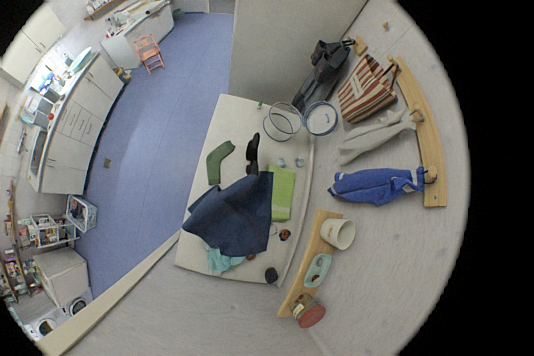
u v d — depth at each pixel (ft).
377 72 0.591
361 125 1.041
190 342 0.646
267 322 1.013
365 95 0.730
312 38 1.323
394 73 0.332
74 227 4.295
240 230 1.744
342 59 0.974
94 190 4.966
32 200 2.364
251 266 1.959
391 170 0.542
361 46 0.642
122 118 5.363
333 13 0.615
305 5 0.739
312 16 0.887
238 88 3.480
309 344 0.548
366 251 0.710
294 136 2.206
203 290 1.538
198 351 0.557
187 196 5.000
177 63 5.753
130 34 3.546
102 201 4.919
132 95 5.516
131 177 5.055
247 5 1.092
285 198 2.014
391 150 0.629
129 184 5.023
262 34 1.651
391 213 0.563
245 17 1.357
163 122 5.323
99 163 5.111
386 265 0.433
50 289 1.550
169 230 4.850
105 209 4.883
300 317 0.777
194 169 5.111
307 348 0.501
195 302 1.253
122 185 5.014
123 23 3.308
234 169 2.129
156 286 1.329
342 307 0.625
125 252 4.689
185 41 6.038
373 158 0.867
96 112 4.266
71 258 3.787
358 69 0.709
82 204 4.261
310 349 0.473
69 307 2.125
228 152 2.131
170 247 2.595
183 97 5.467
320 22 0.923
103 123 5.347
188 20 6.510
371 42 0.459
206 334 0.785
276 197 2.011
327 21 0.830
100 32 2.746
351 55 0.938
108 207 4.896
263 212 1.964
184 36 6.129
